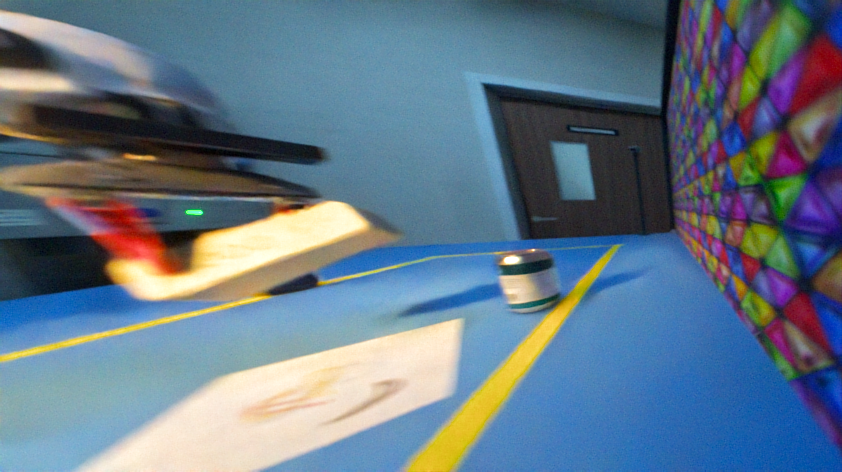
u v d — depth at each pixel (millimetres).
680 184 870
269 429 168
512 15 1310
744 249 280
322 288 468
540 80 1408
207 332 304
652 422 170
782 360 213
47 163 681
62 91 194
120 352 263
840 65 119
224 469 142
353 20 1118
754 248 250
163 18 949
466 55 1276
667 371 221
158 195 231
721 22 279
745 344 262
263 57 1050
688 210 727
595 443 155
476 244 1003
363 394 198
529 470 140
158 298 210
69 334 303
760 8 189
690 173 617
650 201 1882
